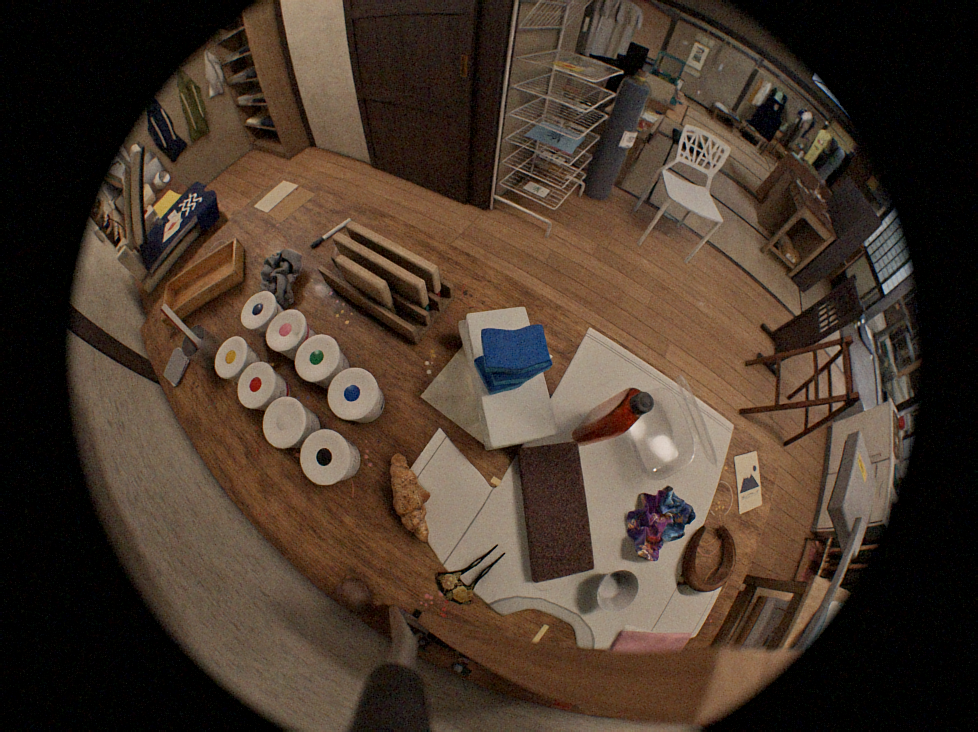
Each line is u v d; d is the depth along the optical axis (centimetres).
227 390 53.3
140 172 39.2
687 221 213.4
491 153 147.7
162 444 36.5
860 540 33.1
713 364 160.4
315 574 42.2
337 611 39.0
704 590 41.8
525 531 49.6
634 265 183.3
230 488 45.5
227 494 45.7
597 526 50.7
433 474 52.2
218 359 48.3
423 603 42.9
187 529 26.8
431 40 95.1
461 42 91.4
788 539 117.3
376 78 126.8
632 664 5.3
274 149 203.4
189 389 51.8
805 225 195.8
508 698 35.0
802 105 242.9
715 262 197.7
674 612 43.3
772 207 213.6
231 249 65.0
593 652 7.1
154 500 24.0
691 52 325.8
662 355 158.9
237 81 130.4
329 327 61.7
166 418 44.4
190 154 152.9
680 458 56.9
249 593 27.1
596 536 49.9
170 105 92.7
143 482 24.1
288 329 52.5
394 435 54.5
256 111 187.6
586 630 42.0
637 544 46.9
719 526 50.1
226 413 51.4
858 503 38.4
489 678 37.1
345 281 64.5
